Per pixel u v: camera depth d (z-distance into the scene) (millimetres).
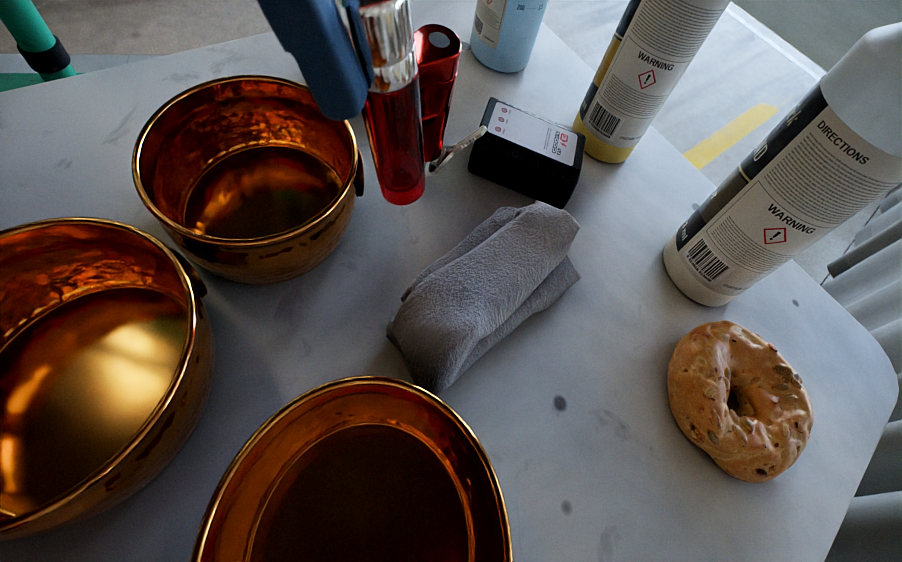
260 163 288
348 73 127
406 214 293
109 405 200
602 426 244
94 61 511
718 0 254
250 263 217
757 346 257
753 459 229
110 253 213
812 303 328
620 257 312
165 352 216
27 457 184
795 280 337
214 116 266
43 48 335
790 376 249
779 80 2136
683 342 262
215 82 251
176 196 254
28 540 172
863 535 431
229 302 237
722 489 239
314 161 299
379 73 136
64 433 191
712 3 255
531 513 214
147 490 187
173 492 189
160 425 167
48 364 203
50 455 186
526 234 250
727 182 263
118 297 225
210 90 252
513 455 226
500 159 317
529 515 213
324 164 299
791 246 241
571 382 254
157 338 219
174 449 182
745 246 254
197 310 195
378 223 284
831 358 304
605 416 247
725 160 1698
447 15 430
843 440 271
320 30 115
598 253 310
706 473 242
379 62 133
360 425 217
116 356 211
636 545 216
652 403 258
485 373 246
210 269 226
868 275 1124
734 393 268
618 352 271
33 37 326
